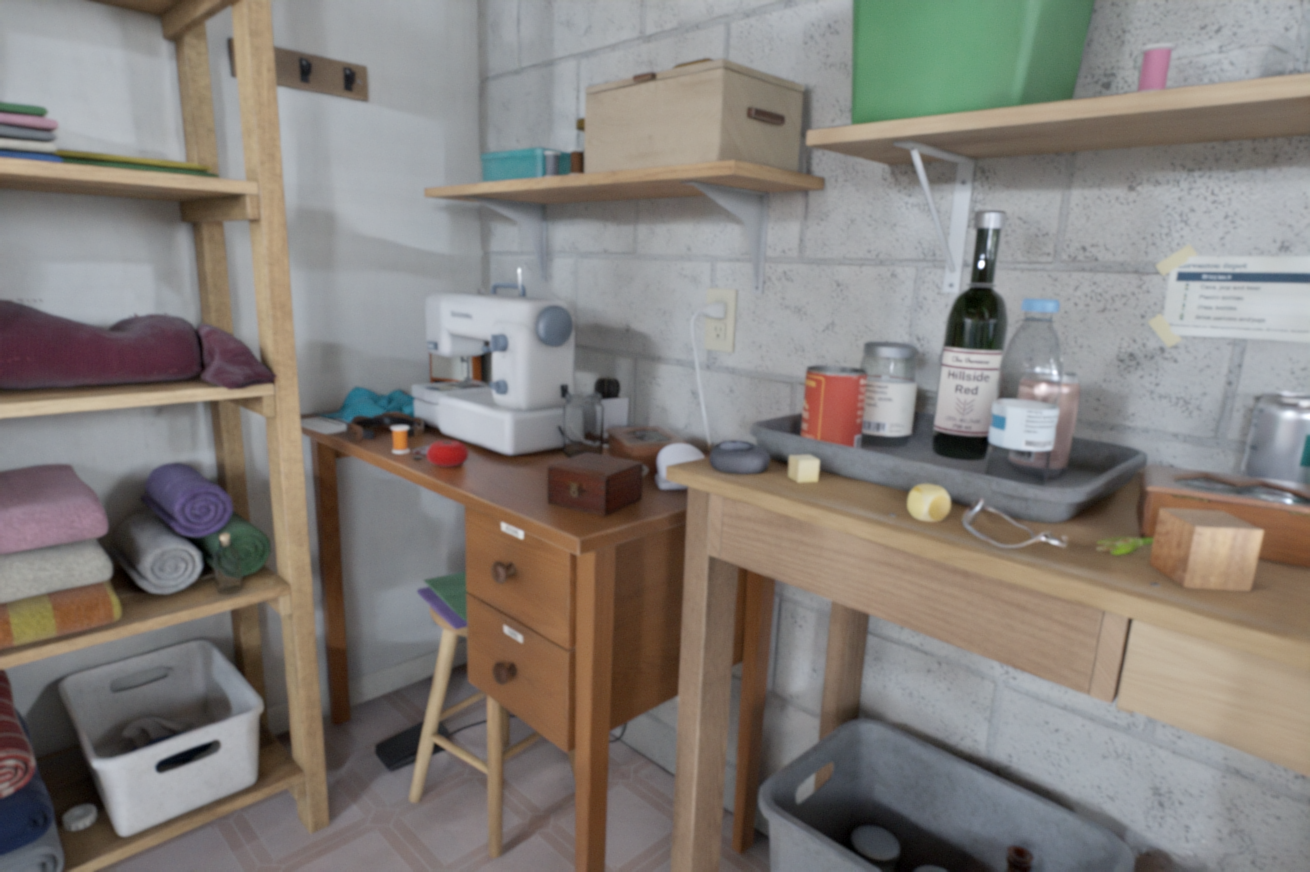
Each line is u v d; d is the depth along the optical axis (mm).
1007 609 681
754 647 1373
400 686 2000
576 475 1077
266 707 1699
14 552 1130
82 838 1268
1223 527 588
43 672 1449
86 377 1151
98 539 1472
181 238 1477
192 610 1258
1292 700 544
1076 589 610
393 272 1788
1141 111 736
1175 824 1000
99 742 1497
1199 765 971
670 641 1250
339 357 1735
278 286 1258
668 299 1508
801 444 909
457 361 1784
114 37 1350
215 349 1249
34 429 1372
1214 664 574
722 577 962
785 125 1196
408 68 1725
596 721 1101
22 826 1120
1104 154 952
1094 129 825
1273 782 922
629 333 1600
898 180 1143
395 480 1890
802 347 1304
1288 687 545
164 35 1383
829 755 1144
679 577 1236
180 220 1470
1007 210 1041
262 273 1254
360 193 1701
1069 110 778
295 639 1390
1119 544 666
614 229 1588
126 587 1329
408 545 1949
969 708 1179
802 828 964
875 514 760
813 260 1271
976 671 1168
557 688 1121
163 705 1570
